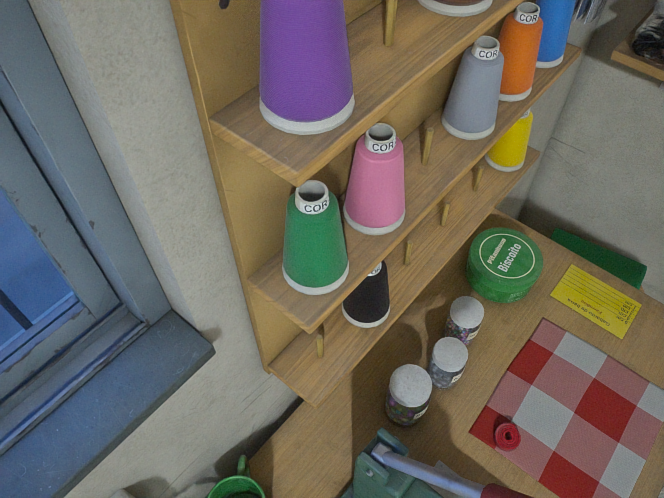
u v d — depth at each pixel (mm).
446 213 799
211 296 519
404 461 562
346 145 366
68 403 488
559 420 845
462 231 817
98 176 388
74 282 479
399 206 545
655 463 804
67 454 461
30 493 441
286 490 788
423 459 813
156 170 374
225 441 752
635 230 1440
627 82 1205
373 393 875
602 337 931
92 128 352
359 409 860
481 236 987
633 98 1219
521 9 632
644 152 1283
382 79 391
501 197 859
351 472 803
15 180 380
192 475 724
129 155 348
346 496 770
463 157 627
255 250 514
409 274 771
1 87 322
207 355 522
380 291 672
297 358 696
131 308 533
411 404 765
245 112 371
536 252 964
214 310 538
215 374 616
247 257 509
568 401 863
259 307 585
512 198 1456
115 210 419
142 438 561
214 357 591
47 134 338
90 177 383
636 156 1304
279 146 350
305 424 846
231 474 849
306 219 450
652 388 874
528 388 877
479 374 893
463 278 1006
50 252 440
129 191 387
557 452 816
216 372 615
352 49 414
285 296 517
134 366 509
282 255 546
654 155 1271
